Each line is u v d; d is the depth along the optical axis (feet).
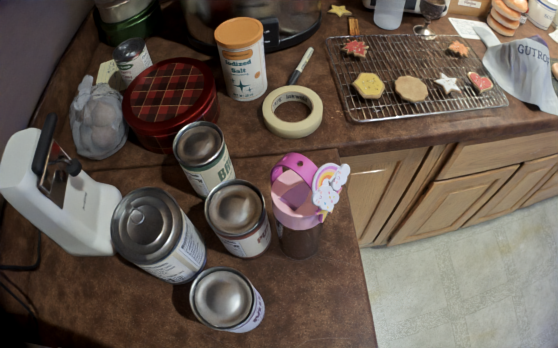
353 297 1.313
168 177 1.688
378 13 2.709
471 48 2.381
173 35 2.514
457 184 2.683
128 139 1.844
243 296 1.010
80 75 2.190
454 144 2.222
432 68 2.173
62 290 1.205
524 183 3.173
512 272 3.937
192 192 1.637
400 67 2.251
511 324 3.388
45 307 1.112
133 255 1.043
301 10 2.135
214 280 1.041
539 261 3.967
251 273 1.385
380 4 2.596
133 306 1.229
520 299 3.621
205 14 1.997
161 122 1.619
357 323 1.235
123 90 2.118
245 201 1.238
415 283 4.024
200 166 1.332
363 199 2.779
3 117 1.243
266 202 1.612
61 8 1.866
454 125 1.924
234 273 1.087
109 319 1.163
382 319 3.728
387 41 2.351
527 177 3.027
